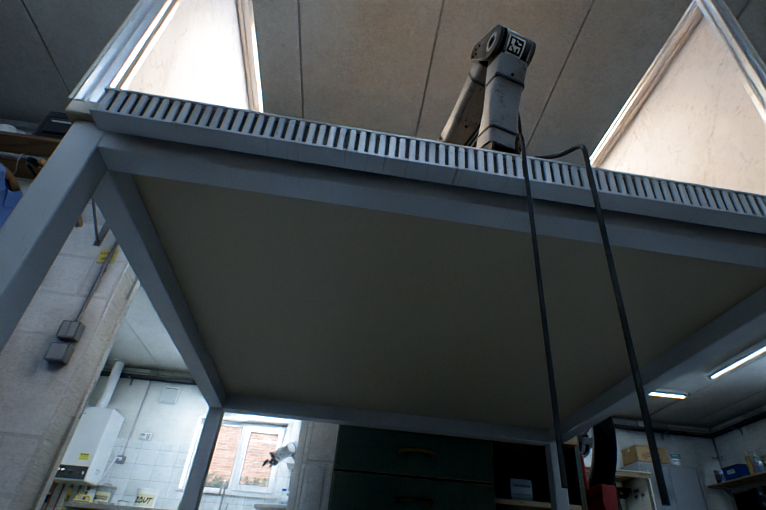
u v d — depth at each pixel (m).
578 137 2.516
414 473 1.521
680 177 1.126
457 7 2.000
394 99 2.390
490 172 0.592
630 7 1.959
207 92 1.053
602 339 0.988
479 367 1.144
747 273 0.770
